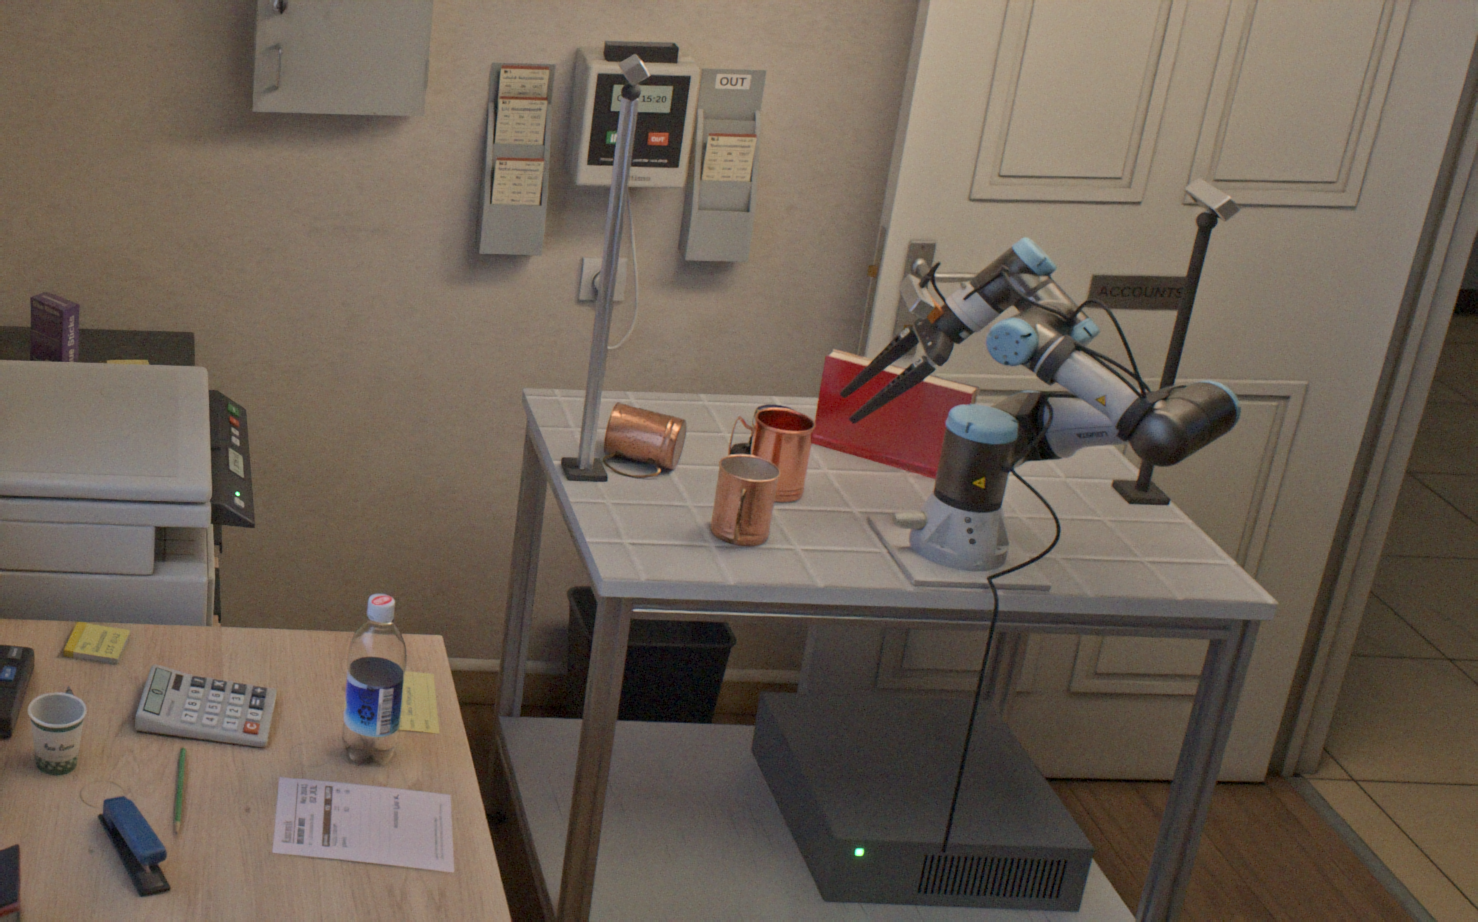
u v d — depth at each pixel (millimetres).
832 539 2725
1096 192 3182
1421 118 3138
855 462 2960
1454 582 4359
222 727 2414
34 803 2290
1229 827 3492
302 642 2640
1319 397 3321
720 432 3053
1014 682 3313
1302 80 3112
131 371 3013
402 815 2279
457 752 2404
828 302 3491
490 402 3591
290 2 3250
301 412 3615
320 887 2156
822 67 3334
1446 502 4735
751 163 3357
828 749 3095
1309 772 3650
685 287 3492
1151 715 3558
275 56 3285
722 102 3360
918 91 3128
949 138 3157
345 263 3503
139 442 2774
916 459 2921
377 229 3477
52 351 3301
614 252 2770
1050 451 2636
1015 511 2816
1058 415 2622
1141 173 3170
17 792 2310
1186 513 3400
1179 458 2418
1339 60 3100
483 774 3602
